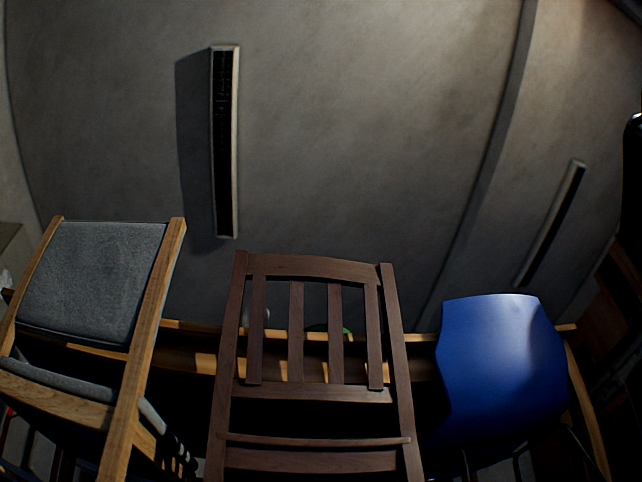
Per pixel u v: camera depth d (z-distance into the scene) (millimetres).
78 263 734
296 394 672
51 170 2585
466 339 804
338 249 3196
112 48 2017
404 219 3008
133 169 2648
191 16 1952
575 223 3059
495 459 815
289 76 2264
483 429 679
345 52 2163
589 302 3466
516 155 2397
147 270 739
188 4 1895
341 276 901
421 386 977
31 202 2745
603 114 2292
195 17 1960
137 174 2679
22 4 1580
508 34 1996
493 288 3594
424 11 1958
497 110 2382
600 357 2773
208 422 1183
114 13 1849
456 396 715
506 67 2160
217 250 3183
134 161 2605
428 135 2536
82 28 1869
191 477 762
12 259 2019
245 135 2525
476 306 862
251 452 578
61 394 505
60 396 501
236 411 1101
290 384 690
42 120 2279
